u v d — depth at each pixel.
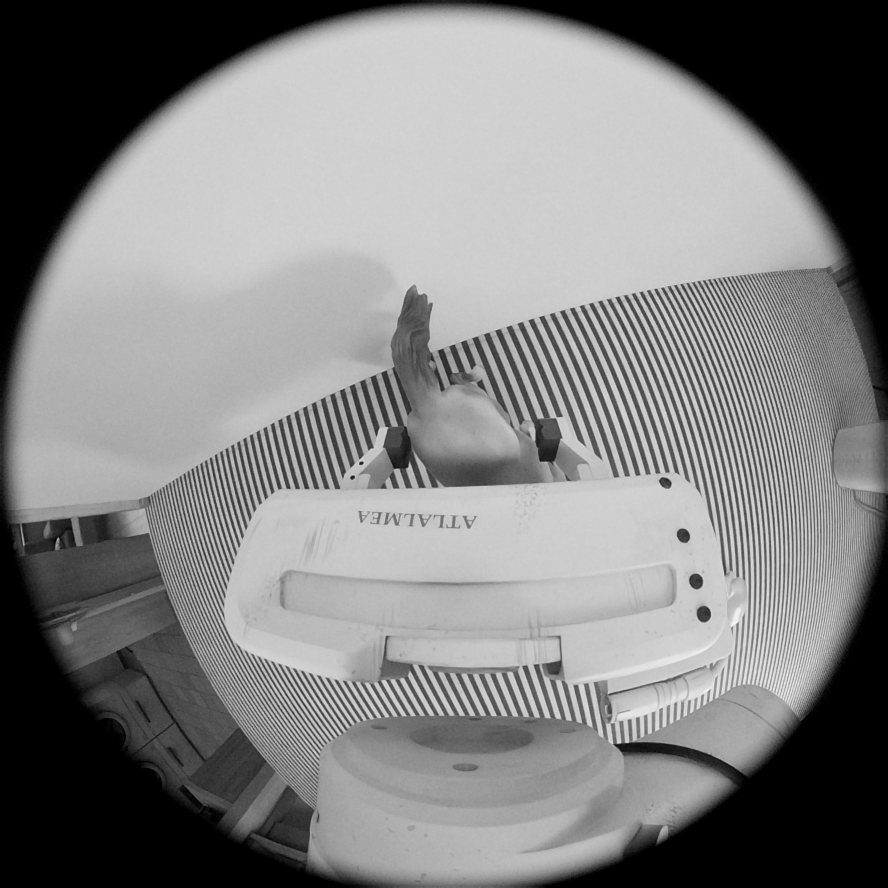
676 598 0.068
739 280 0.295
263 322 0.172
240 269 0.118
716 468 0.298
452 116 0.074
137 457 0.247
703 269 0.268
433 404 0.132
